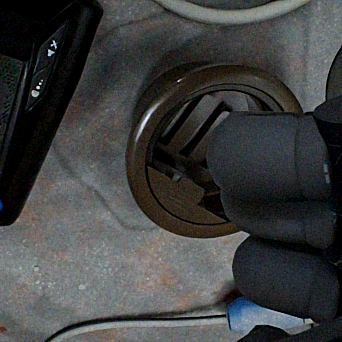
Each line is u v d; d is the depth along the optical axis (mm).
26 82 304
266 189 101
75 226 373
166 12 338
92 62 339
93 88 345
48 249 375
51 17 295
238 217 123
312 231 118
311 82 374
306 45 364
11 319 387
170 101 316
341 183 96
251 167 101
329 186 98
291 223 119
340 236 117
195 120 355
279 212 119
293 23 357
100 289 393
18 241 368
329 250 120
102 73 342
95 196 369
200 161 365
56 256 378
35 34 296
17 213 335
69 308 393
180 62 350
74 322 398
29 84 305
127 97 351
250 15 342
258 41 356
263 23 353
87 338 405
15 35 294
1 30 291
